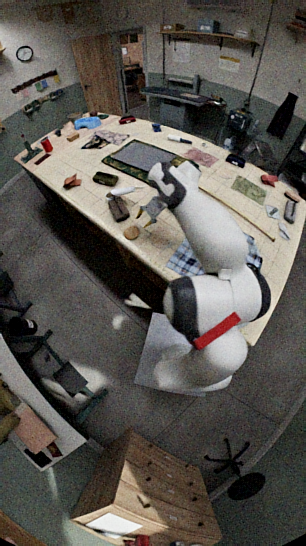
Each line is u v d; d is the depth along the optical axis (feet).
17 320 4.467
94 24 3.290
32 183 7.774
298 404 3.223
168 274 2.489
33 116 6.161
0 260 6.008
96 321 5.009
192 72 5.013
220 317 0.822
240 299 0.823
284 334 4.470
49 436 1.570
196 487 1.839
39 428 1.615
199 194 1.103
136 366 4.468
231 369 0.770
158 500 1.240
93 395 3.899
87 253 5.896
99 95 7.697
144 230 2.785
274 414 3.407
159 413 3.864
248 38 2.037
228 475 2.575
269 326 4.636
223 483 2.409
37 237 6.305
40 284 5.525
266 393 3.781
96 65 5.718
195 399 3.981
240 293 0.833
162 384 1.349
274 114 4.461
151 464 2.326
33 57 3.350
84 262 5.771
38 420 1.680
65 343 4.749
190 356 1.040
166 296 0.948
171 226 2.793
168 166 1.450
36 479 1.185
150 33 3.670
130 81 13.046
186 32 2.816
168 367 1.396
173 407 3.923
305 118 3.628
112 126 4.388
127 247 2.695
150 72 6.036
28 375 2.295
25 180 7.991
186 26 2.779
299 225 2.747
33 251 6.061
